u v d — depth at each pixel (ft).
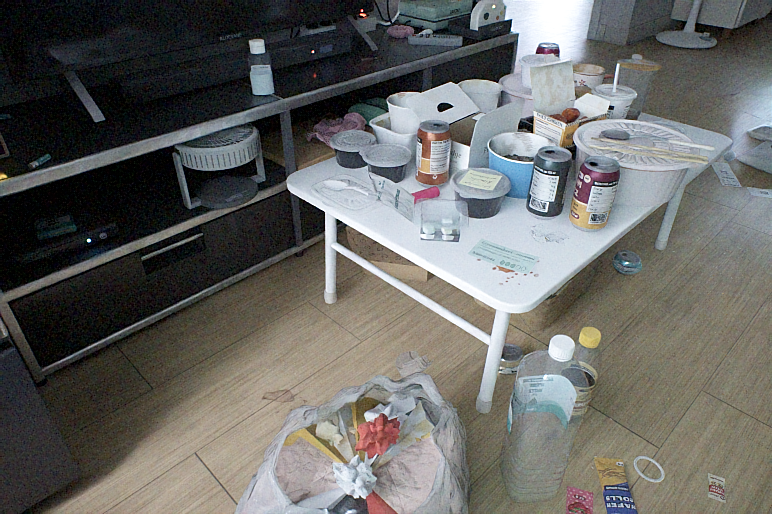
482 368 3.754
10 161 3.164
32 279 3.317
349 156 3.781
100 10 3.711
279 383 3.635
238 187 4.122
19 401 2.487
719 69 9.355
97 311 3.671
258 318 4.153
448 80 5.243
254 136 3.869
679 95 8.276
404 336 4.005
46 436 2.658
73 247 3.499
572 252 3.036
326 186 3.567
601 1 10.506
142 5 3.881
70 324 3.575
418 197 3.418
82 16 3.651
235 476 3.081
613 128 3.710
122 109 3.844
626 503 2.930
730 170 6.224
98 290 3.614
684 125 4.541
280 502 2.432
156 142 3.458
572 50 10.264
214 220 4.032
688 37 10.493
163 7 3.985
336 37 4.818
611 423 3.390
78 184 4.264
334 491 2.470
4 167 3.102
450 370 3.738
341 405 2.921
